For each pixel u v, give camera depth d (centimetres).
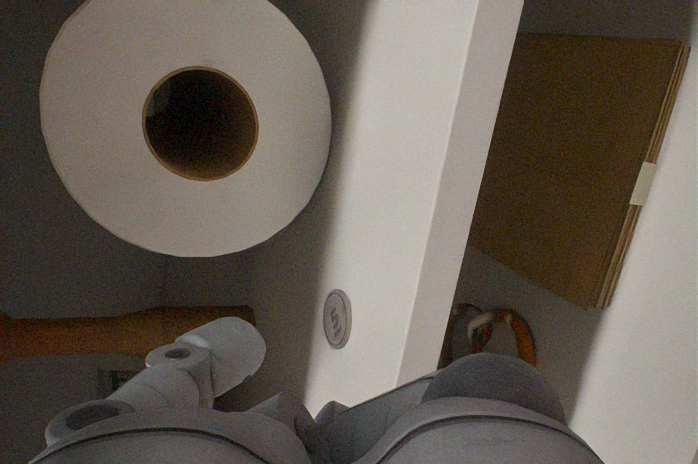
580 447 7.0
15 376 57.7
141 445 5.9
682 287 37.3
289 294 29.0
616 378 41.6
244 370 19.7
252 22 21.0
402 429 6.9
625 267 41.0
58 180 53.5
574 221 42.3
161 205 21.7
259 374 33.1
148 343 30.5
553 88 44.2
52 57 18.1
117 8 18.5
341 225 23.8
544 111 45.0
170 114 37.2
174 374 16.9
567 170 42.9
